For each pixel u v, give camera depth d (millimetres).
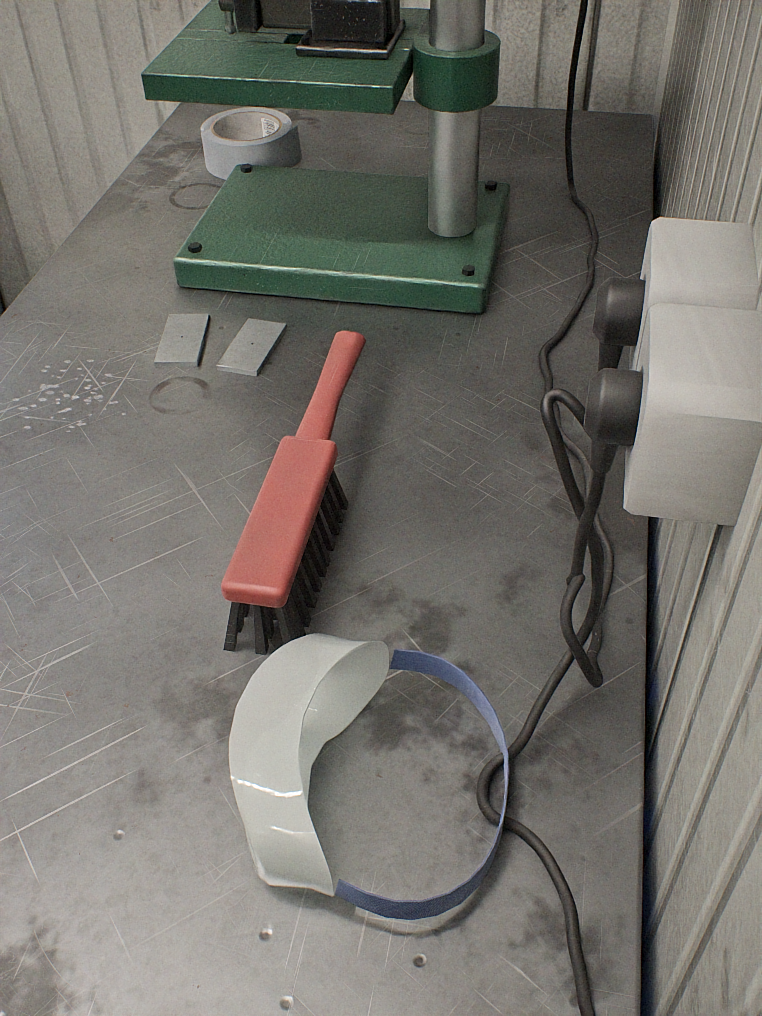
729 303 498
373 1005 525
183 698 667
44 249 1726
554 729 643
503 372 918
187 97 900
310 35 926
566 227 1107
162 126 1326
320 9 895
